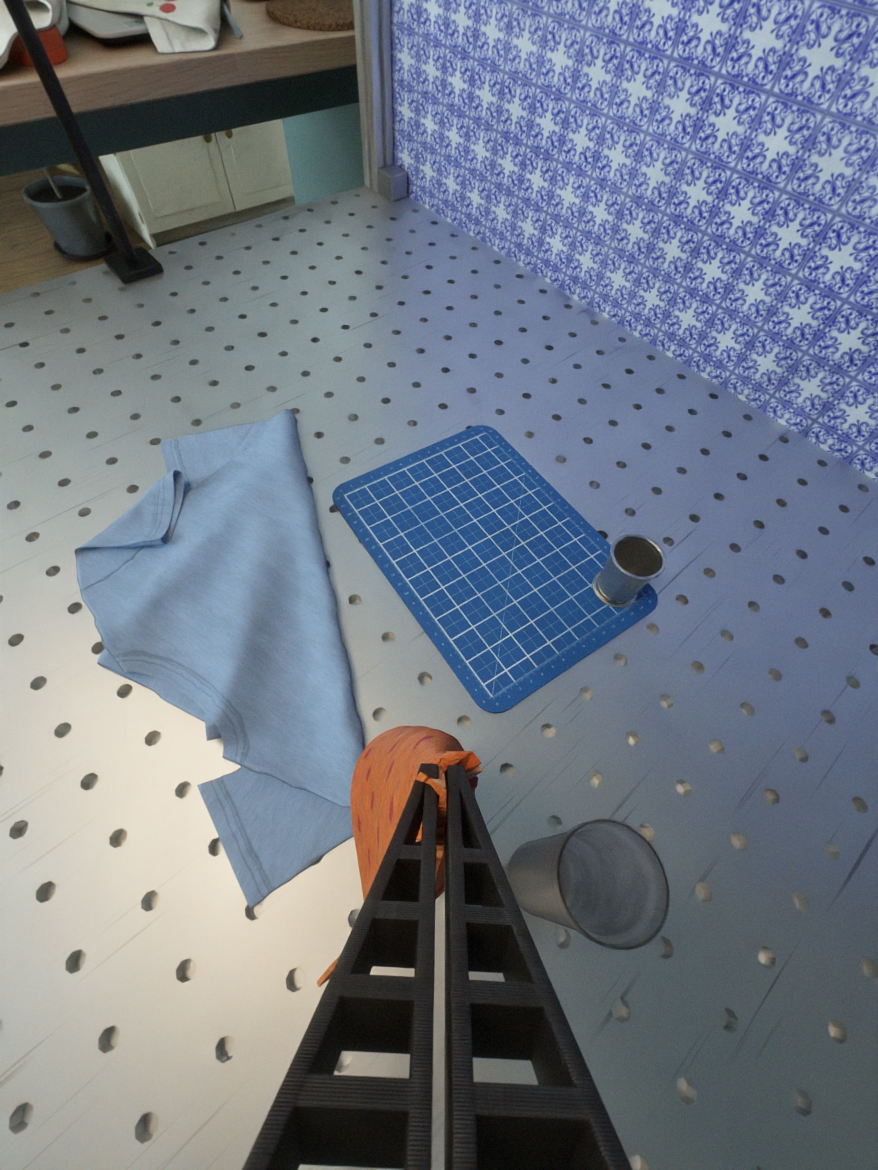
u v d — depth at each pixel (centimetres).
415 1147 5.6
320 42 82.3
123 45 74.3
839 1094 30.6
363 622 45.1
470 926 8.2
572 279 73.0
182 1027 30.5
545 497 53.7
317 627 43.4
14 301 66.3
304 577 45.9
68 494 50.6
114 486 51.4
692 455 58.6
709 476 57.0
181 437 55.3
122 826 35.7
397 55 74.5
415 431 58.1
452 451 56.5
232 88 84.3
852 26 41.5
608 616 46.6
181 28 75.0
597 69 56.5
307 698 40.7
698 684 43.8
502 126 68.3
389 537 49.8
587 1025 31.6
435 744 14.3
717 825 38.0
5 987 31.0
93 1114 28.4
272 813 36.5
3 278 195.1
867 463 57.8
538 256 75.2
